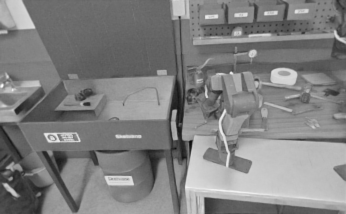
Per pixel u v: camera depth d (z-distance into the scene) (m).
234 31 1.457
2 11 1.505
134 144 1.381
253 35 1.477
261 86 1.389
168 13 1.429
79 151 2.323
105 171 1.736
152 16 1.446
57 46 1.614
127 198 1.871
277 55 1.641
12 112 1.615
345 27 0.928
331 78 1.548
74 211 1.860
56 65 1.718
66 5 1.427
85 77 1.777
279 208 1.606
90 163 2.312
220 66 1.682
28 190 1.792
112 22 1.483
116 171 1.685
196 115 1.312
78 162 2.336
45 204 1.958
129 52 1.618
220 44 1.620
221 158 0.966
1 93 1.843
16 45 1.711
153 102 1.818
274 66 1.659
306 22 1.472
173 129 1.349
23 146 2.327
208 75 1.010
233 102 0.690
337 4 1.403
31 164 2.152
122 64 1.685
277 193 0.849
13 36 1.672
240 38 1.444
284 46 1.602
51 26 1.520
